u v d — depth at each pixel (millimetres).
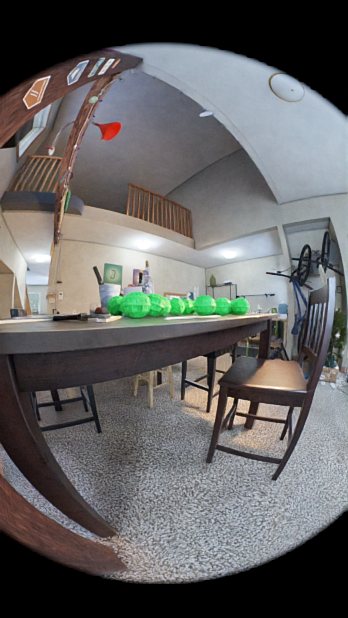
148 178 3534
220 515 230
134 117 1349
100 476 494
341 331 1058
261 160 1029
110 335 166
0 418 98
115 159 2619
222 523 178
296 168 876
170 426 1035
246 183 2213
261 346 869
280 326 3254
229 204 2663
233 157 2236
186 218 3502
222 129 1531
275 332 2955
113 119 1317
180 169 3133
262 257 3568
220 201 2831
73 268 2744
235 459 601
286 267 1943
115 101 826
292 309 1908
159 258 4050
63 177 874
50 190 3140
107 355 231
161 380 1817
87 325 188
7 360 122
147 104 1014
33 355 159
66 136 1415
